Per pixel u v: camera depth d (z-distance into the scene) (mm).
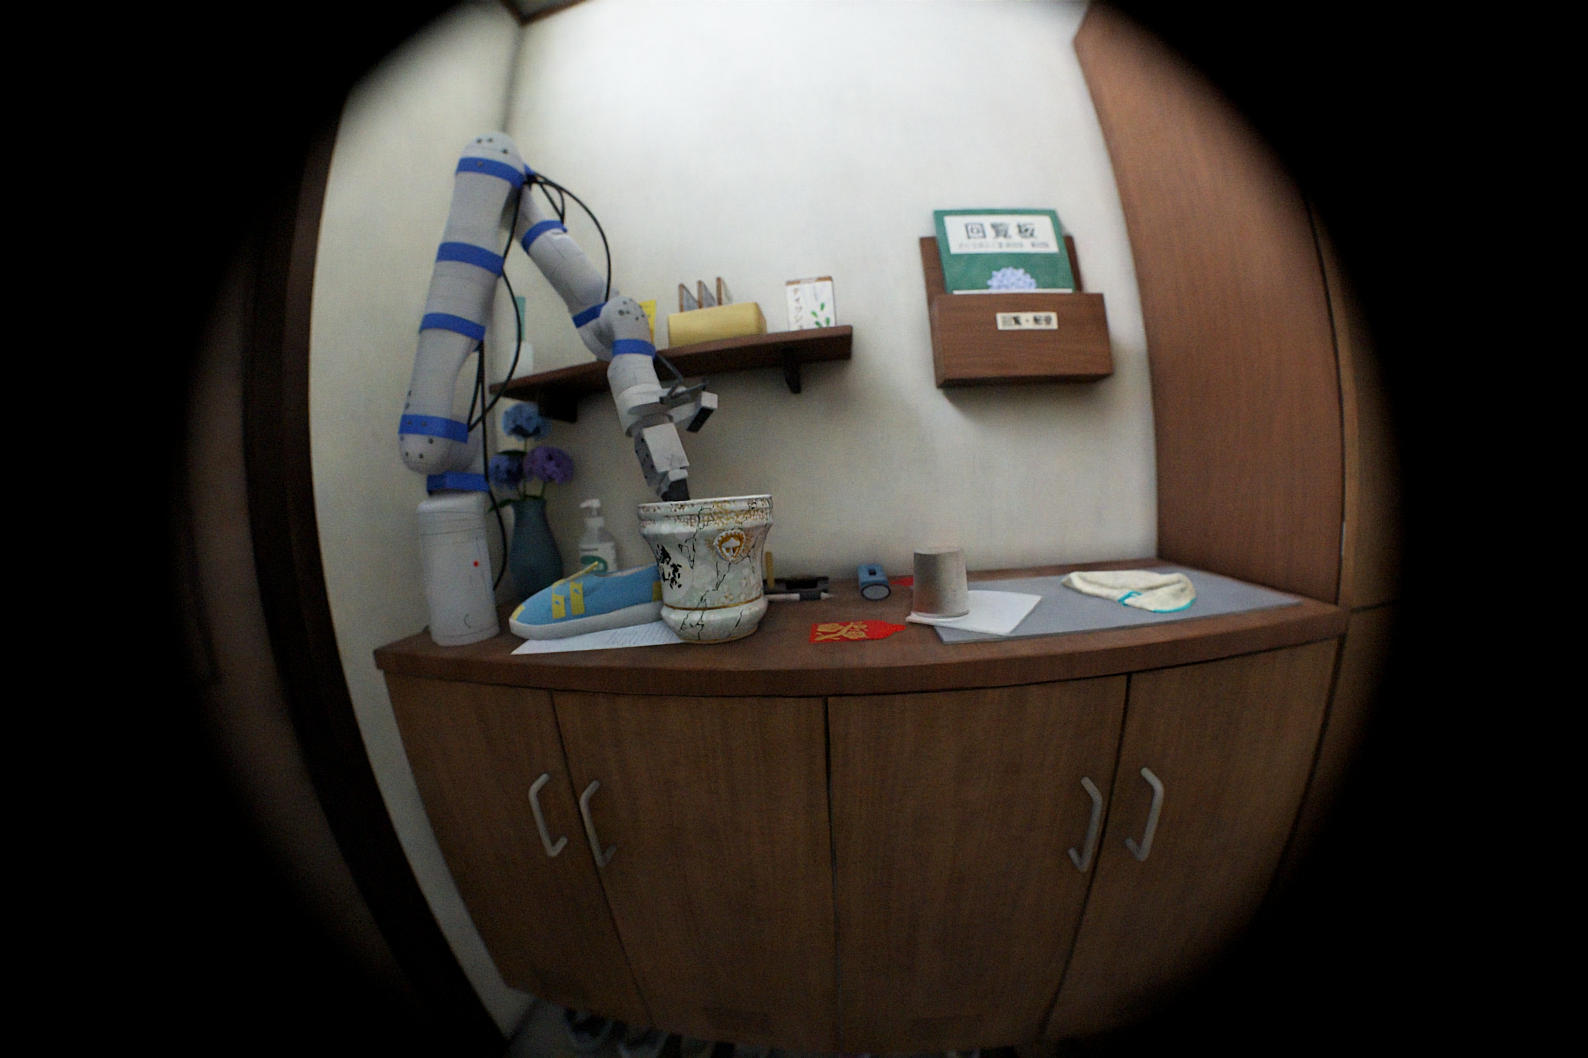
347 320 524
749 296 791
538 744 481
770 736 438
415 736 515
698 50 741
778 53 722
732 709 440
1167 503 693
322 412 497
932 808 424
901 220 738
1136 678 382
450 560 518
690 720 448
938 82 690
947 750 415
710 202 780
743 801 451
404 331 637
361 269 534
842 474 803
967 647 426
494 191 473
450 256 465
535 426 764
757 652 466
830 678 414
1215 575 552
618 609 582
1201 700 374
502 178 473
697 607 488
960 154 706
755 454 820
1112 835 400
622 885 491
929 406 770
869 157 730
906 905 441
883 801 430
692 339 694
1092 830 368
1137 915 405
